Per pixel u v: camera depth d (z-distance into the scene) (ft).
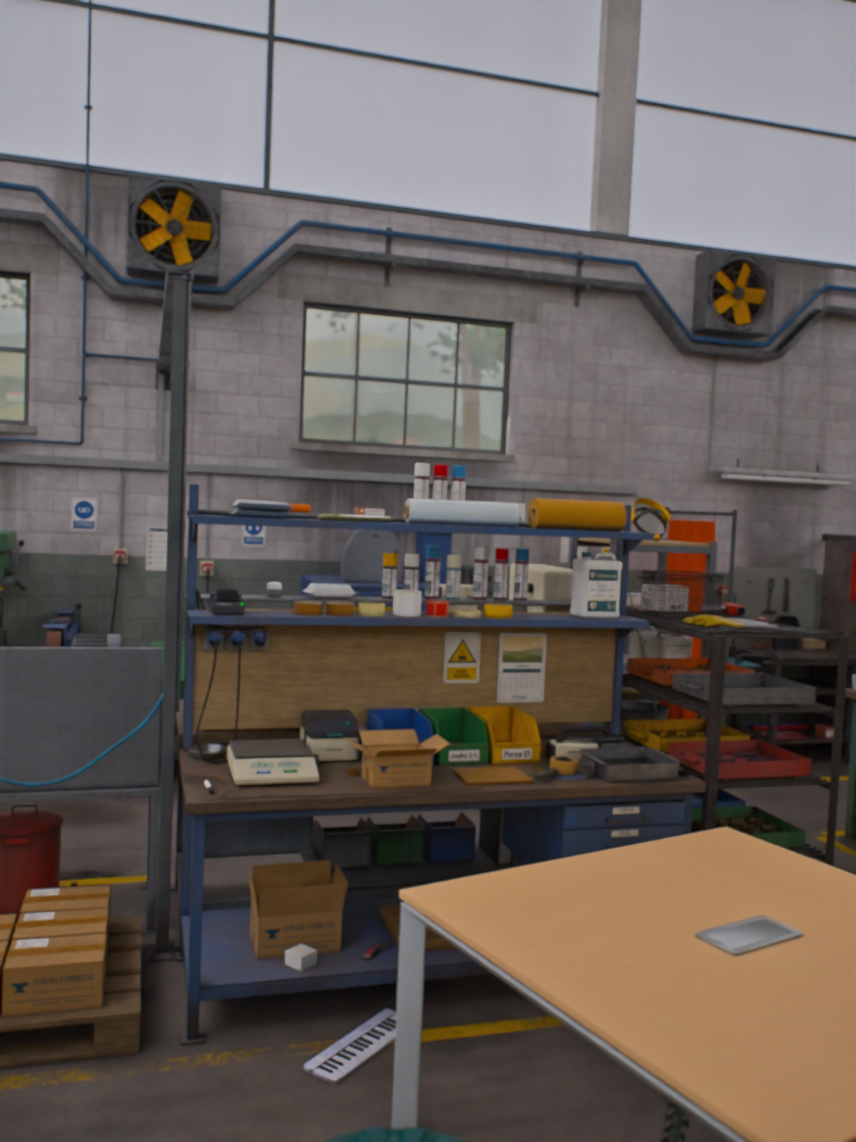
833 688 26.485
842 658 13.223
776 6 26.608
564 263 25.009
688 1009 7.580
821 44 27.067
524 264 24.717
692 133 26.194
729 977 8.142
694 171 26.289
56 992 10.897
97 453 22.247
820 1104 6.420
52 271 21.709
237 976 11.548
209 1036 11.414
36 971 10.825
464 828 15.533
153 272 21.924
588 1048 11.507
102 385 22.173
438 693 14.184
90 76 21.522
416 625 13.213
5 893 14.022
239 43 22.871
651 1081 6.866
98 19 22.011
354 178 23.820
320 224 22.963
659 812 12.693
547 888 9.896
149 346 22.391
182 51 22.541
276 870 12.768
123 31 22.169
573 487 25.357
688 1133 10.004
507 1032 11.780
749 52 26.485
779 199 27.054
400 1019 9.750
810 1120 6.243
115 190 21.952
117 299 22.132
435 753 13.151
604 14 25.023
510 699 14.482
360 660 13.830
